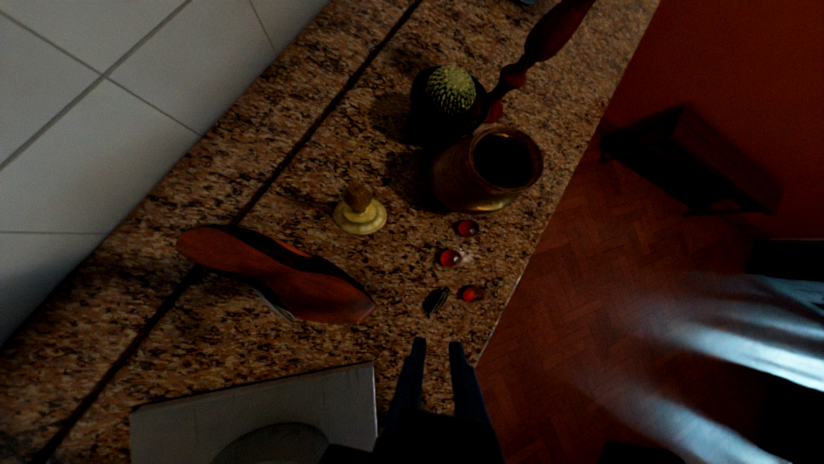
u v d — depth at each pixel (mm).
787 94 1104
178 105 207
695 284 2019
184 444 219
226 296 245
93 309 214
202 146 243
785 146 1345
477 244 340
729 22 941
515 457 1405
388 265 299
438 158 237
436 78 216
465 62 343
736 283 2221
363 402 270
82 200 186
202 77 211
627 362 1729
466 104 233
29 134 141
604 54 435
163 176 235
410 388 102
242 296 250
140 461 209
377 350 291
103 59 150
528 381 1451
